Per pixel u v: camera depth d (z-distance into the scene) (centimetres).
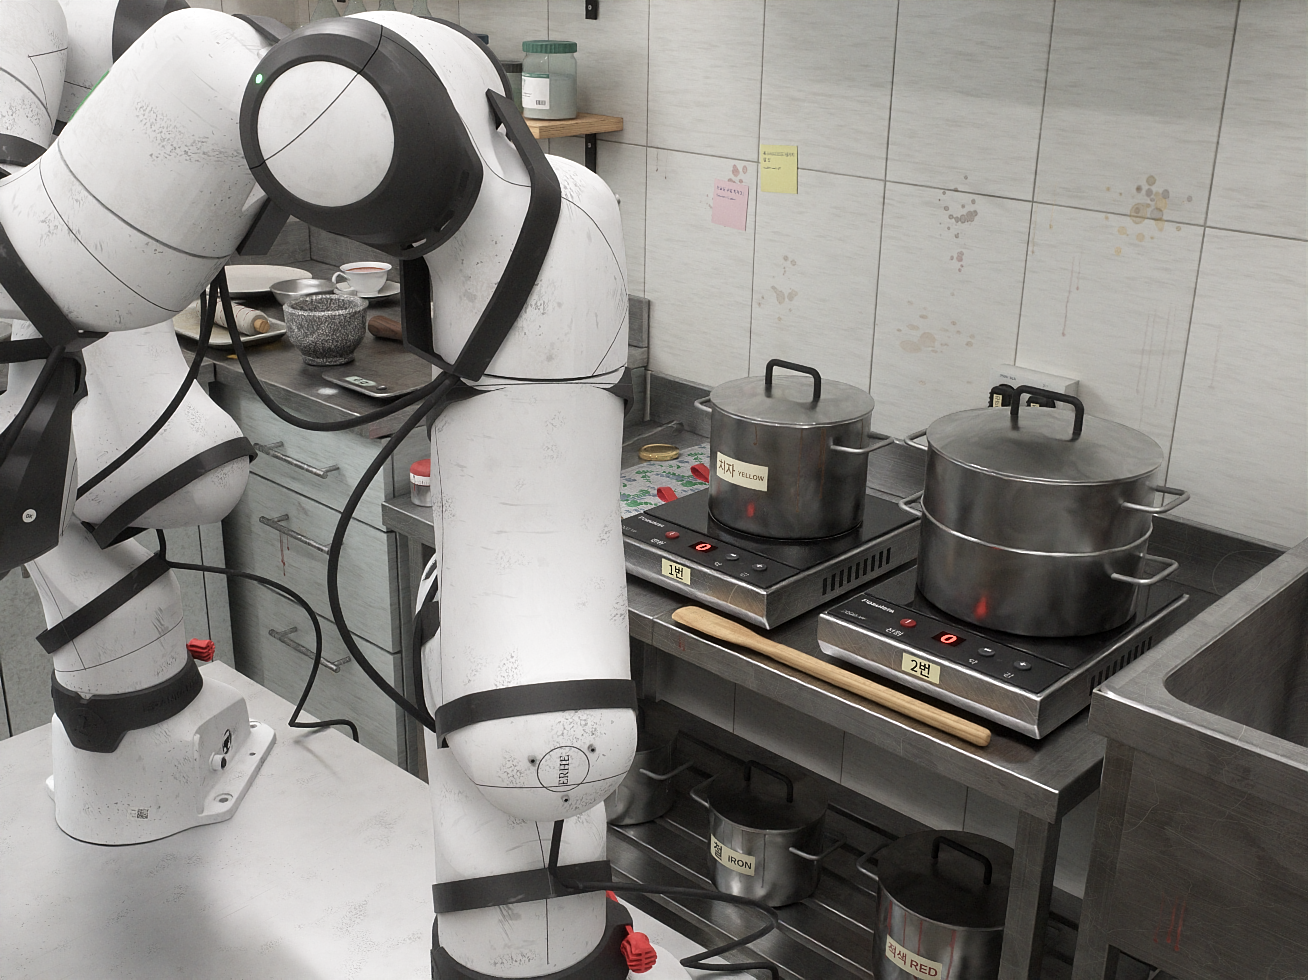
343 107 67.7
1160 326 194.7
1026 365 210.2
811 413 189.9
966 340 216.1
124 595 120.7
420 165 69.6
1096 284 199.6
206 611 262.3
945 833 208.5
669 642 185.1
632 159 253.9
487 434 77.9
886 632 168.6
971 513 166.2
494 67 82.9
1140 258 194.3
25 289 78.2
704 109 239.9
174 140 75.4
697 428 256.4
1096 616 167.2
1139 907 146.8
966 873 197.9
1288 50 174.9
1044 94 198.0
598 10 250.8
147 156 75.6
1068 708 161.0
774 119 230.5
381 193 69.6
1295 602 172.2
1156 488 168.1
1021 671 160.1
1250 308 185.8
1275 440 187.8
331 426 82.5
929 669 164.0
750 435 190.3
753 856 215.5
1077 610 166.0
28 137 92.9
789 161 230.3
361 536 233.9
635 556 193.8
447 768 90.9
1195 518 198.0
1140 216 192.9
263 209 80.2
